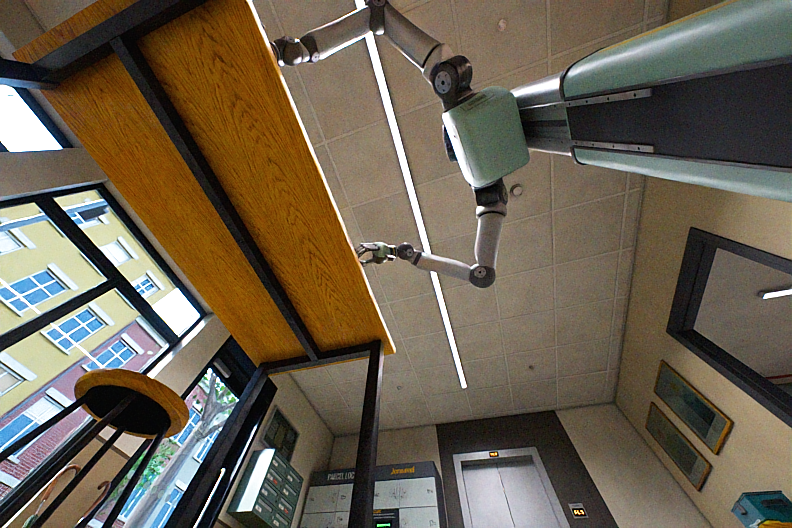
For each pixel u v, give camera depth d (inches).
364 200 95.20
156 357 88.44
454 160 48.41
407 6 69.24
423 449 148.79
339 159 88.92
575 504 111.40
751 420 72.54
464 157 36.75
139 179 28.82
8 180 62.27
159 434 30.59
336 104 81.17
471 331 121.91
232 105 24.78
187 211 30.31
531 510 117.57
